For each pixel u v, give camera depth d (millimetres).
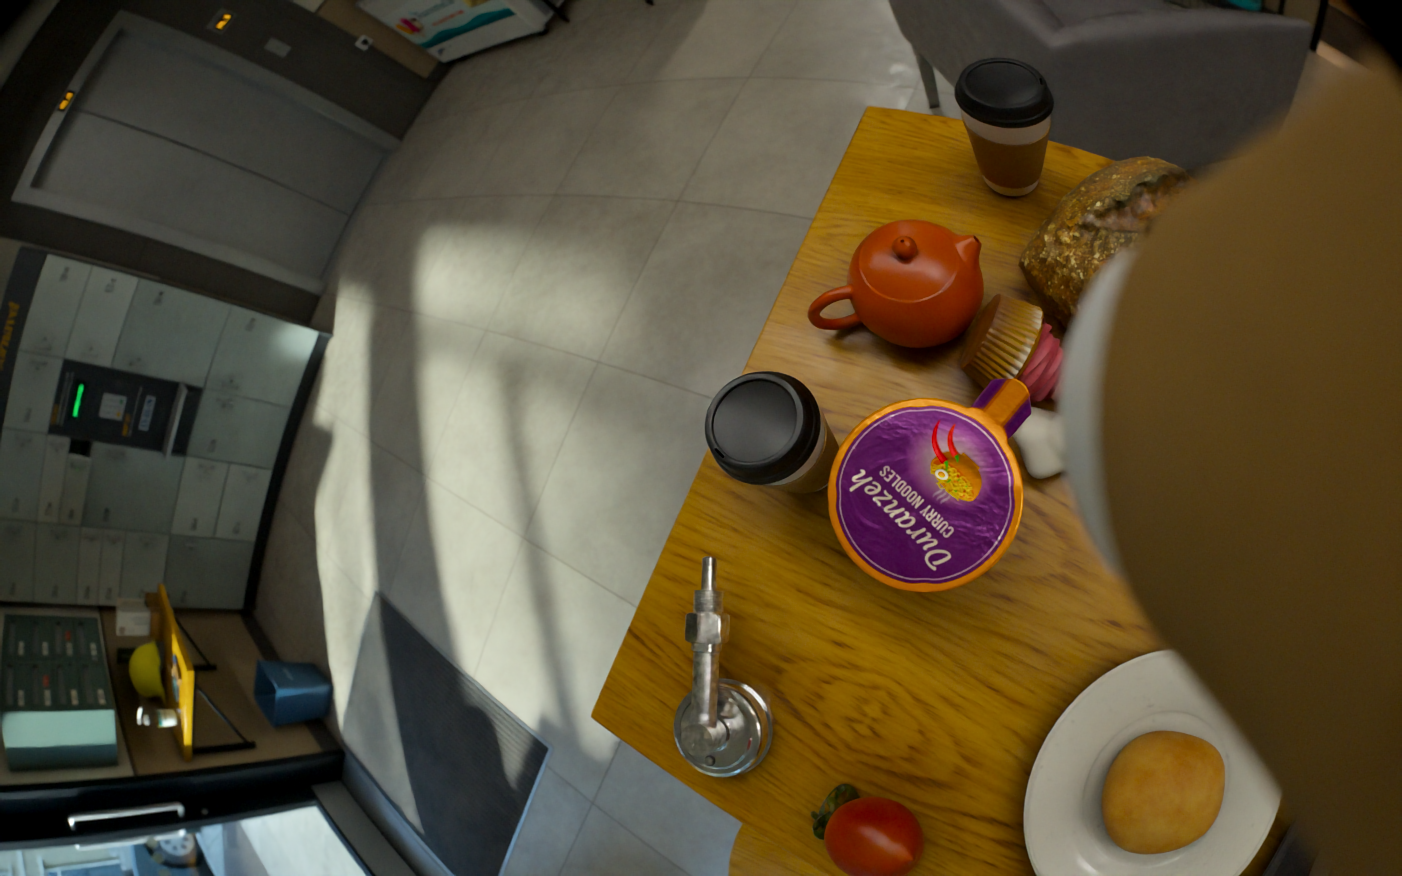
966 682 343
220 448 2328
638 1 1811
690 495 444
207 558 2482
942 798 343
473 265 2057
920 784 351
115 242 1580
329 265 2794
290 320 2532
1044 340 279
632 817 1559
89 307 1411
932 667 354
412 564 2076
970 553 252
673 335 1583
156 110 1385
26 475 1411
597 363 1705
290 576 2631
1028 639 326
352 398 2419
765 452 304
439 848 1957
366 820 2153
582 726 1654
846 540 281
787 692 400
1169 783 240
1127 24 401
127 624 1655
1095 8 571
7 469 1304
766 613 411
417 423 2125
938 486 261
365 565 2245
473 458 1941
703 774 426
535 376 1826
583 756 1648
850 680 379
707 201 1559
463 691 1898
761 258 1466
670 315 1593
